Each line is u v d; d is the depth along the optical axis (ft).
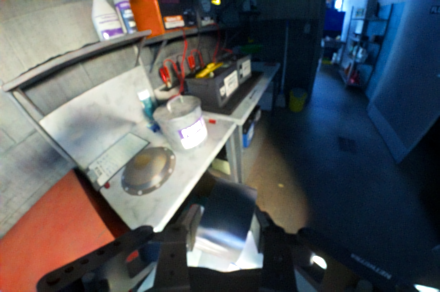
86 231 0.955
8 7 0.608
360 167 3.889
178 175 1.546
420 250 1.660
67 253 0.791
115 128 2.250
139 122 2.667
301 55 6.036
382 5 4.803
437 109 2.040
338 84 8.922
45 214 1.086
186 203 2.981
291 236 0.232
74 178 1.494
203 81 2.204
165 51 2.812
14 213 1.026
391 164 3.604
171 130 1.535
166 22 1.832
